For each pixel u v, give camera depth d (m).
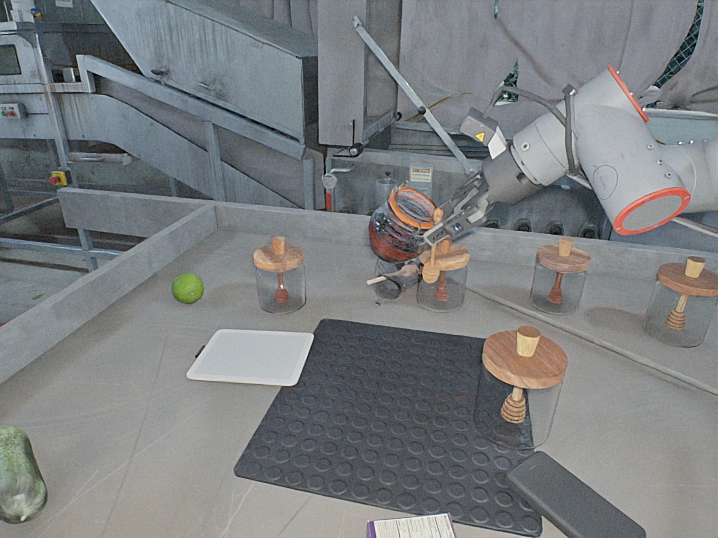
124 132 2.172
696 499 0.508
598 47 2.782
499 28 2.877
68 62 2.231
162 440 0.597
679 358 0.750
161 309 0.900
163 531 0.481
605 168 0.495
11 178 4.397
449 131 2.555
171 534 0.478
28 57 2.083
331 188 1.910
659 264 0.989
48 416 0.632
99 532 0.477
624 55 2.760
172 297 0.943
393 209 0.685
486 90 3.046
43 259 2.838
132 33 1.956
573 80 2.899
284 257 0.854
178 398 0.671
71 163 2.306
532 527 0.480
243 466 0.555
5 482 0.472
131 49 1.988
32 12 1.994
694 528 0.476
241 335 0.805
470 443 0.588
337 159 1.995
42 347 0.764
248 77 1.920
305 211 1.213
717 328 0.830
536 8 2.773
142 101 2.119
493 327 0.841
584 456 0.571
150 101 2.109
